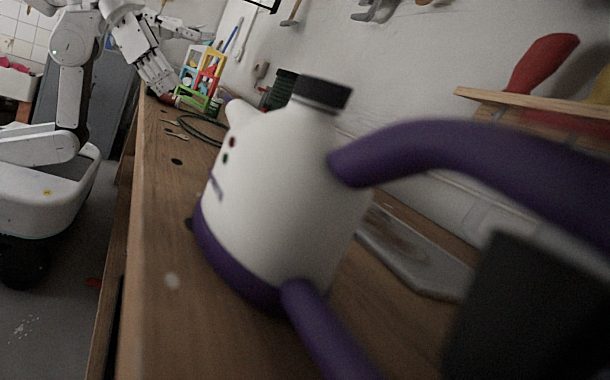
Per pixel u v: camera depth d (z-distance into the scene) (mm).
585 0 423
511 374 95
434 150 120
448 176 484
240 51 1483
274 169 175
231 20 1885
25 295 911
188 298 171
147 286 169
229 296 183
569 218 89
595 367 90
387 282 264
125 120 2295
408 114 567
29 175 943
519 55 456
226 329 161
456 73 517
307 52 936
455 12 552
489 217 432
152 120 498
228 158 210
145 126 452
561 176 92
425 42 582
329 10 896
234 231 191
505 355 97
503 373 97
